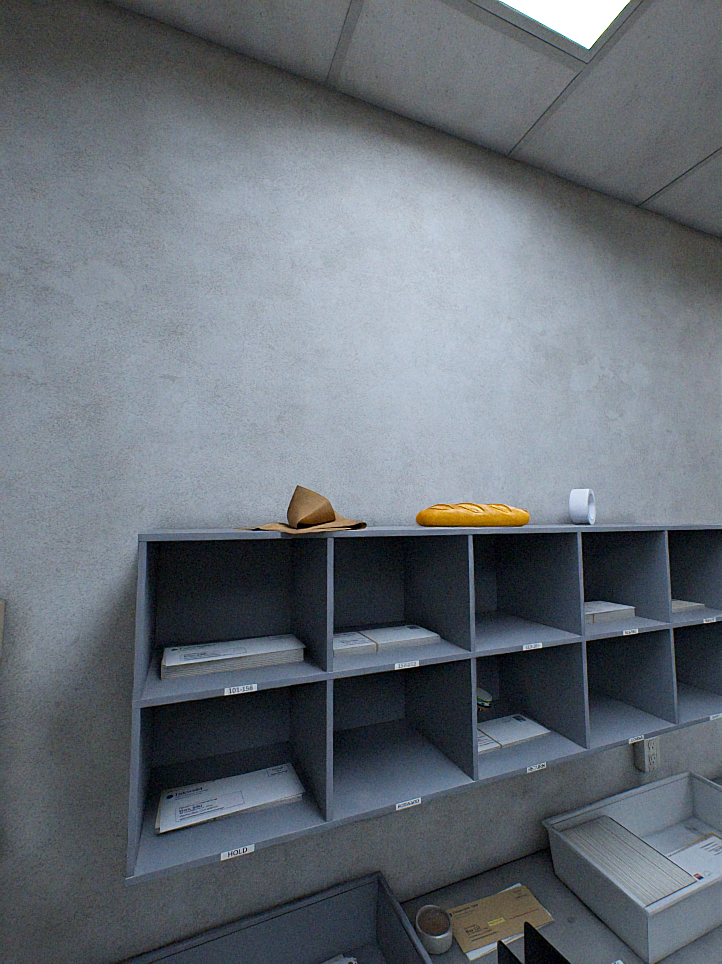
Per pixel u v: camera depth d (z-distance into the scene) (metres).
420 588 1.056
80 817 0.849
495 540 1.259
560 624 1.031
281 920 0.913
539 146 1.370
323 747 0.755
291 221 1.109
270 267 1.079
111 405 0.924
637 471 1.526
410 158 1.262
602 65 1.125
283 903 0.978
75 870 0.840
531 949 0.701
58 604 0.862
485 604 1.231
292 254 1.103
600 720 1.092
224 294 1.031
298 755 0.918
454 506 1.054
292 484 1.058
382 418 1.164
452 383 1.258
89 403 0.908
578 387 1.448
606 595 1.253
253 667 0.777
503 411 1.321
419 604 1.059
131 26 0.997
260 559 1.006
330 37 1.057
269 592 1.008
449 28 1.038
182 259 1.001
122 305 0.946
